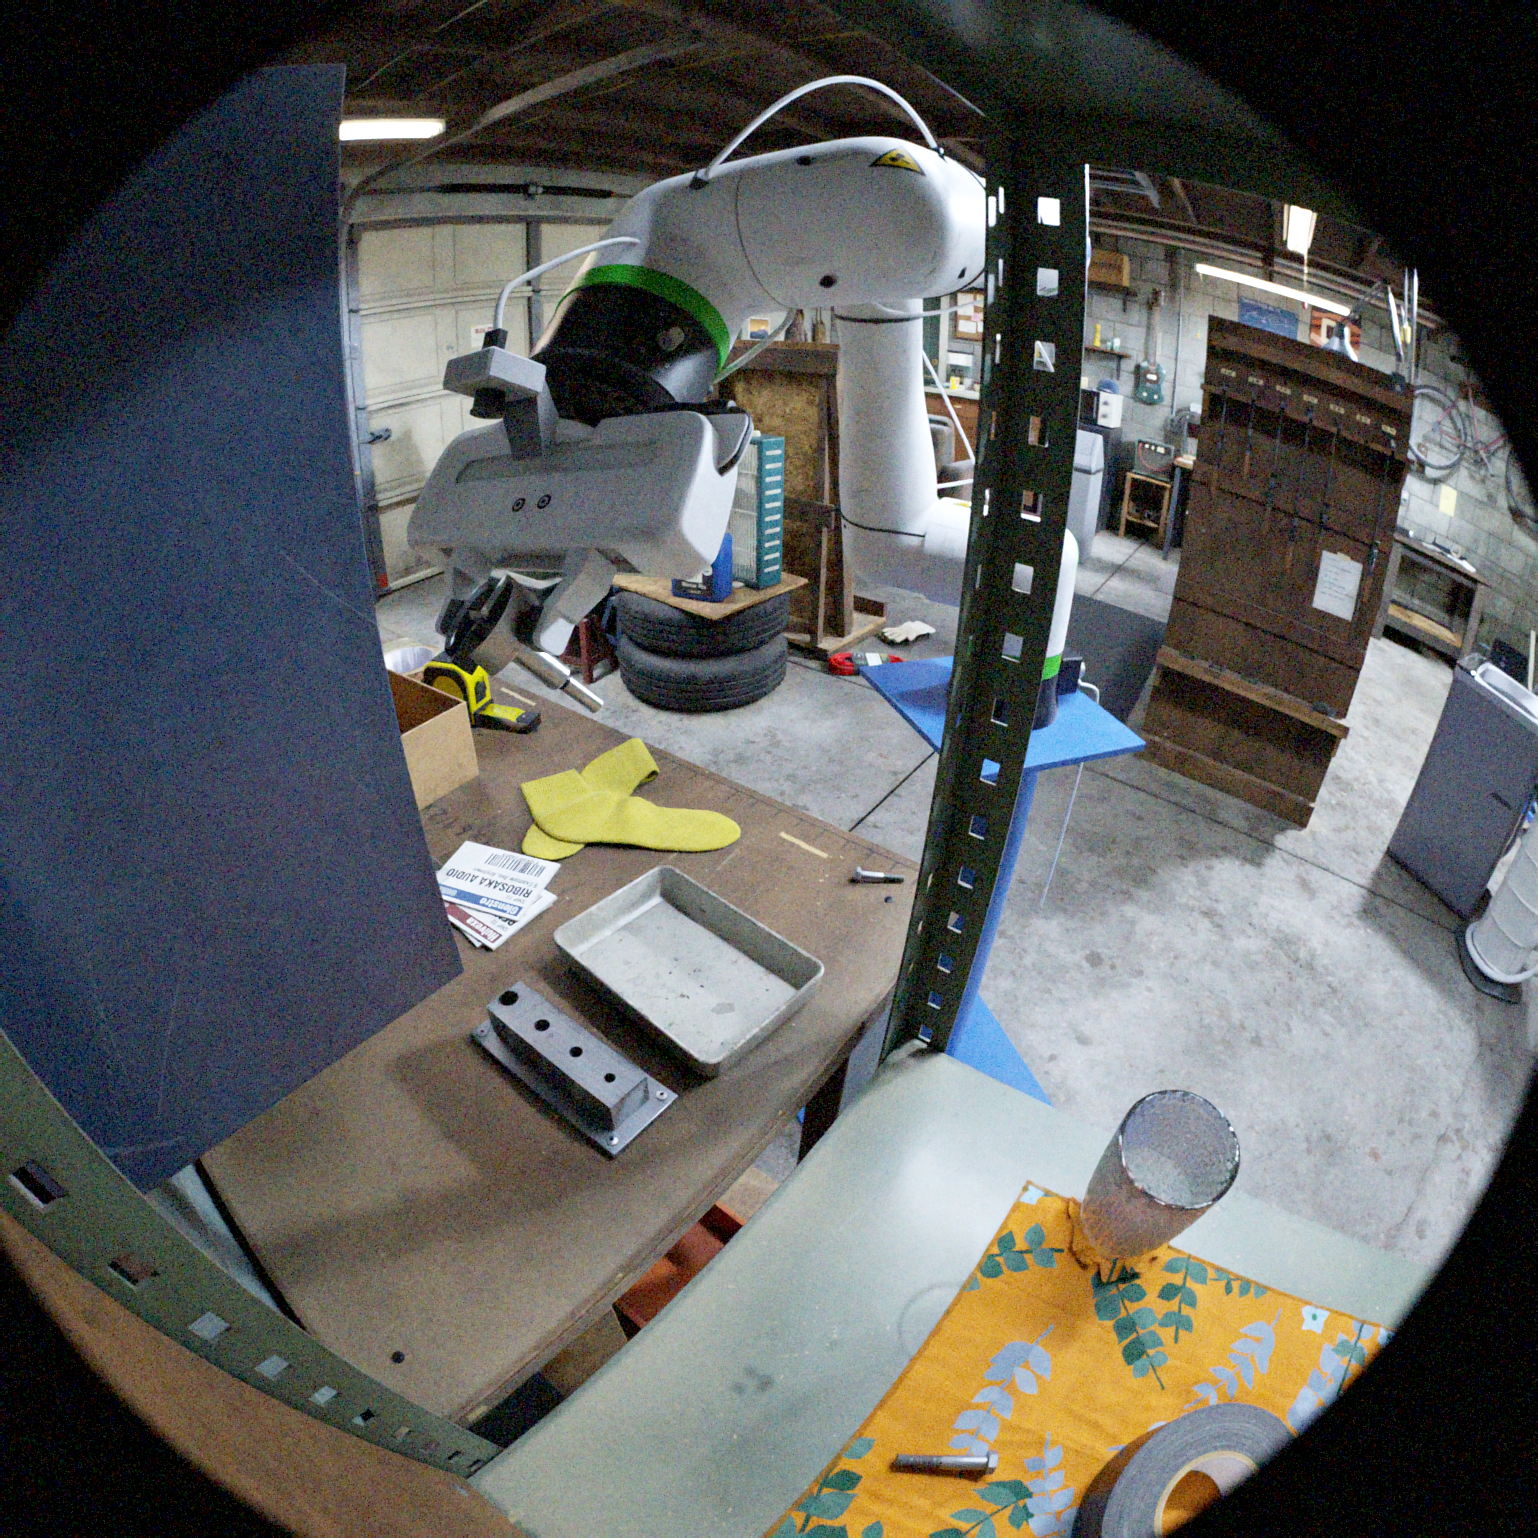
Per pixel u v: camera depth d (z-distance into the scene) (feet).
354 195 8.131
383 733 0.618
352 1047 0.690
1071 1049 4.868
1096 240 11.921
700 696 8.643
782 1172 4.220
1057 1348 1.105
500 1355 1.037
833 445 8.591
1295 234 6.451
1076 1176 1.451
